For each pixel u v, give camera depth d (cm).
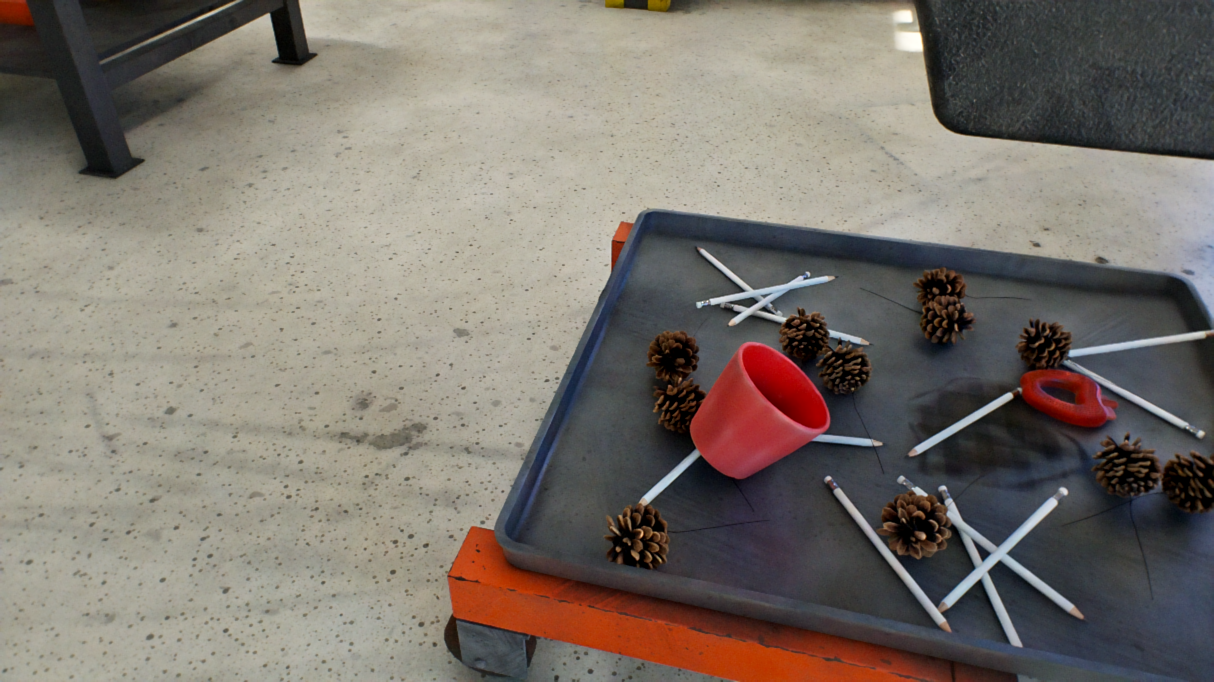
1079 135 60.6
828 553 75.3
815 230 116.2
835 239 116.0
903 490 81.6
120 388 119.9
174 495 103.7
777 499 80.4
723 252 117.4
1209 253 153.7
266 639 87.8
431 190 170.6
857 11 278.0
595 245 153.6
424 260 148.8
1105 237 158.1
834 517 78.7
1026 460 85.1
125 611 90.3
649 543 70.5
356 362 125.3
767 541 76.3
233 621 89.5
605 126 198.1
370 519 101.0
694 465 84.0
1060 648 67.9
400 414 116.1
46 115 199.7
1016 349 100.0
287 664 85.5
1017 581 73.1
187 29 192.2
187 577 93.9
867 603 71.1
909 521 73.0
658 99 212.4
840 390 91.8
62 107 203.8
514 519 76.2
